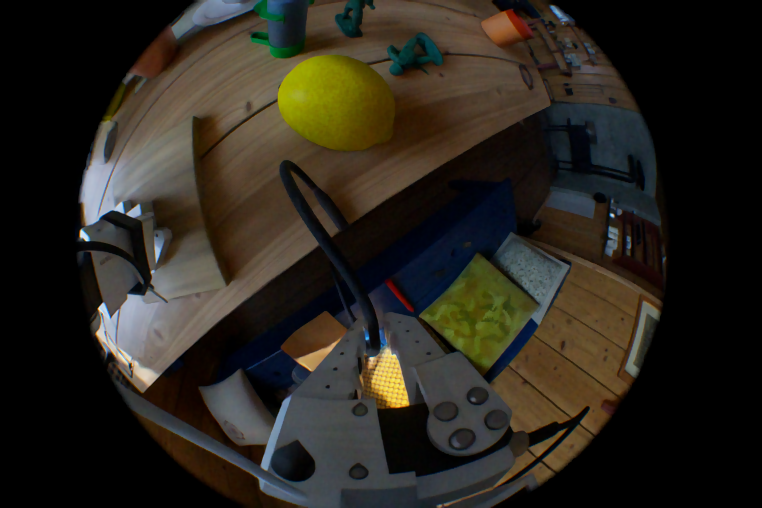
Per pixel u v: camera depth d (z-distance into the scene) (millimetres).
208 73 76
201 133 100
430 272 645
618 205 715
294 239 165
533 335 502
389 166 178
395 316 99
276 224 155
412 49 129
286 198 153
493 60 180
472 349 504
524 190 1506
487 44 165
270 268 163
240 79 97
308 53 112
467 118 194
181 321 130
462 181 1001
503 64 189
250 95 109
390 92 101
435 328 623
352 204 176
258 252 155
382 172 178
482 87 189
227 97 99
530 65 221
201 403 424
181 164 92
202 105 90
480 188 847
